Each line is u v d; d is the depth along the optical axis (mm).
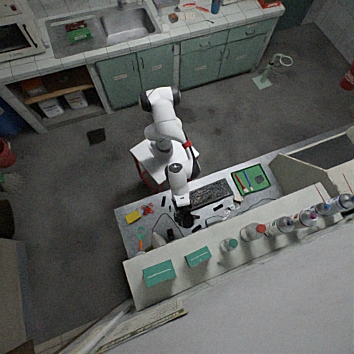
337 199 977
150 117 2795
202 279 982
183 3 2296
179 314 562
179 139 1134
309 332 252
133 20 2324
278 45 3324
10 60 1945
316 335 241
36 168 2500
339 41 3280
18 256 2046
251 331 316
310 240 885
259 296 459
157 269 886
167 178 1142
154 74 2464
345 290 320
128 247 1490
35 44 1846
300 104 2962
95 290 2106
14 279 1904
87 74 2422
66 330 1987
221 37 2361
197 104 2893
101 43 2064
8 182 2293
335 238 730
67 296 2079
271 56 3241
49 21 2124
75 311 2040
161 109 1088
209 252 941
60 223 2304
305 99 2995
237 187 1659
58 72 2415
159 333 498
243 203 1629
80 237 2265
